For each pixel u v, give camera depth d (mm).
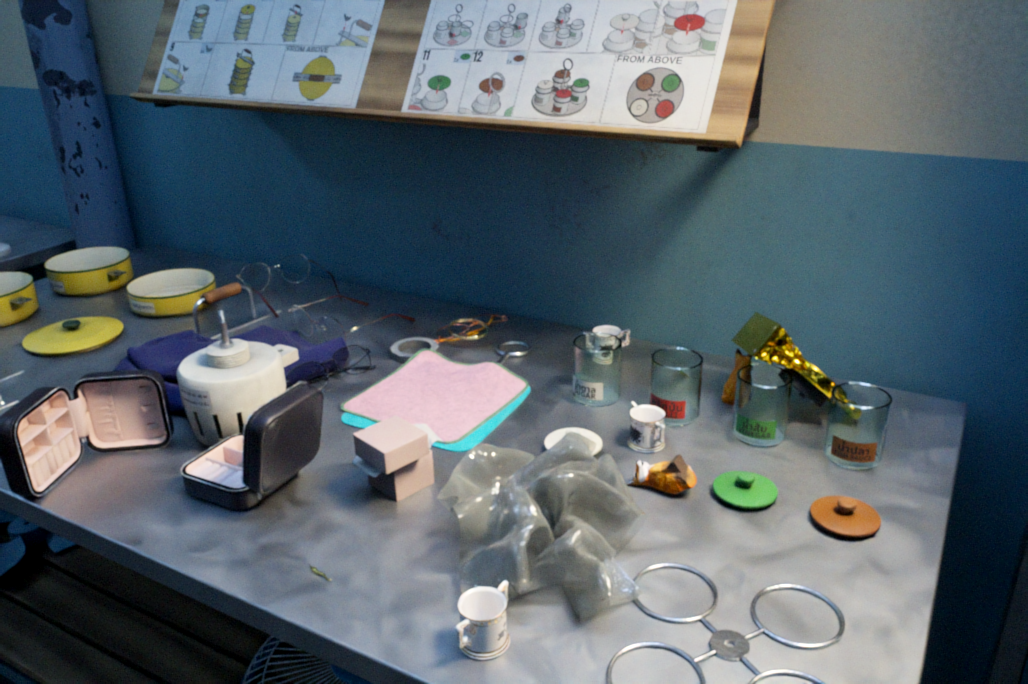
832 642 688
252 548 823
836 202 1073
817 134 1055
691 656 682
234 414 964
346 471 946
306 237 1567
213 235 1696
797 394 1091
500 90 1070
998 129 956
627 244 1241
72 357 1249
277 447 846
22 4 1554
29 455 914
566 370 1171
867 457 915
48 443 930
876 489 891
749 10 943
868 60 997
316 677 1115
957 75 957
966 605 1179
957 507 1135
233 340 1009
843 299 1112
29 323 1377
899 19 966
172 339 1209
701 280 1203
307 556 810
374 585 769
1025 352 1025
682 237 1194
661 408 1017
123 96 1682
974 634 1188
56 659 1155
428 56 1131
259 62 1271
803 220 1101
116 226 1736
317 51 1222
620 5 1016
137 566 833
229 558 810
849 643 691
